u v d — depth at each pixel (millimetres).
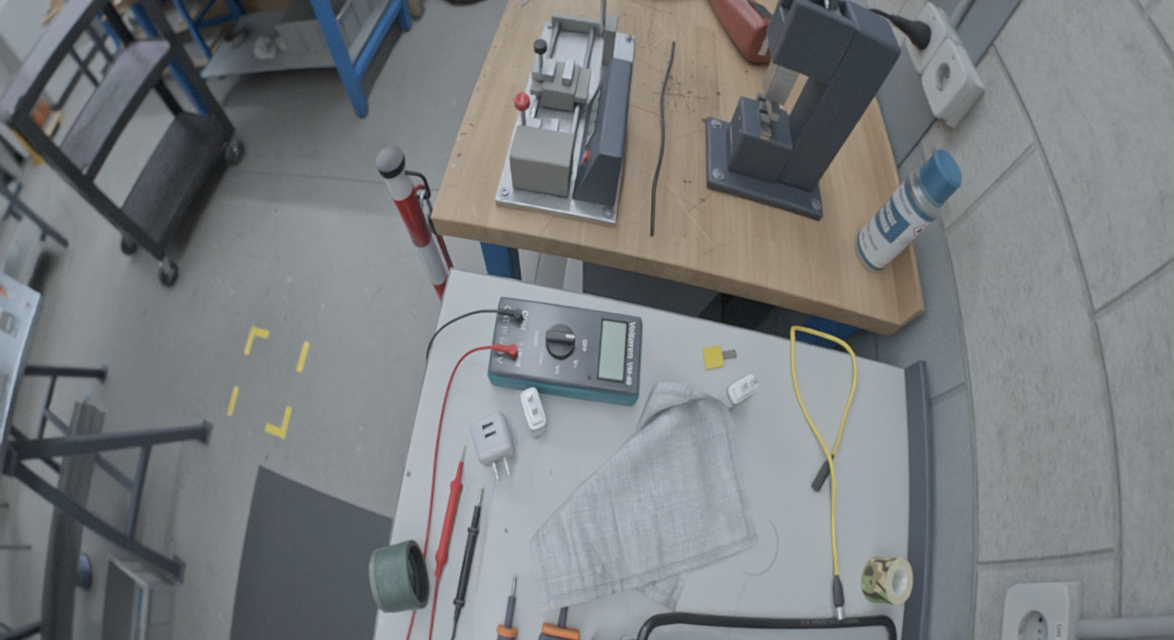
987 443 354
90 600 1042
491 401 496
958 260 440
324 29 1374
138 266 1565
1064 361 251
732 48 708
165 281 1475
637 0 744
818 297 547
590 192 550
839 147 493
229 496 1266
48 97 1942
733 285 566
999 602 279
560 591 400
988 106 366
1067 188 246
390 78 1889
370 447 1350
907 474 467
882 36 351
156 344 1438
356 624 1163
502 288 541
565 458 478
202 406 1365
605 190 541
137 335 1449
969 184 416
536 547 424
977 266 401
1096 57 177
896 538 441
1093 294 215
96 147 977
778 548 444
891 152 584
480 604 426
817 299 546
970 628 309
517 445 481
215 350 1439
